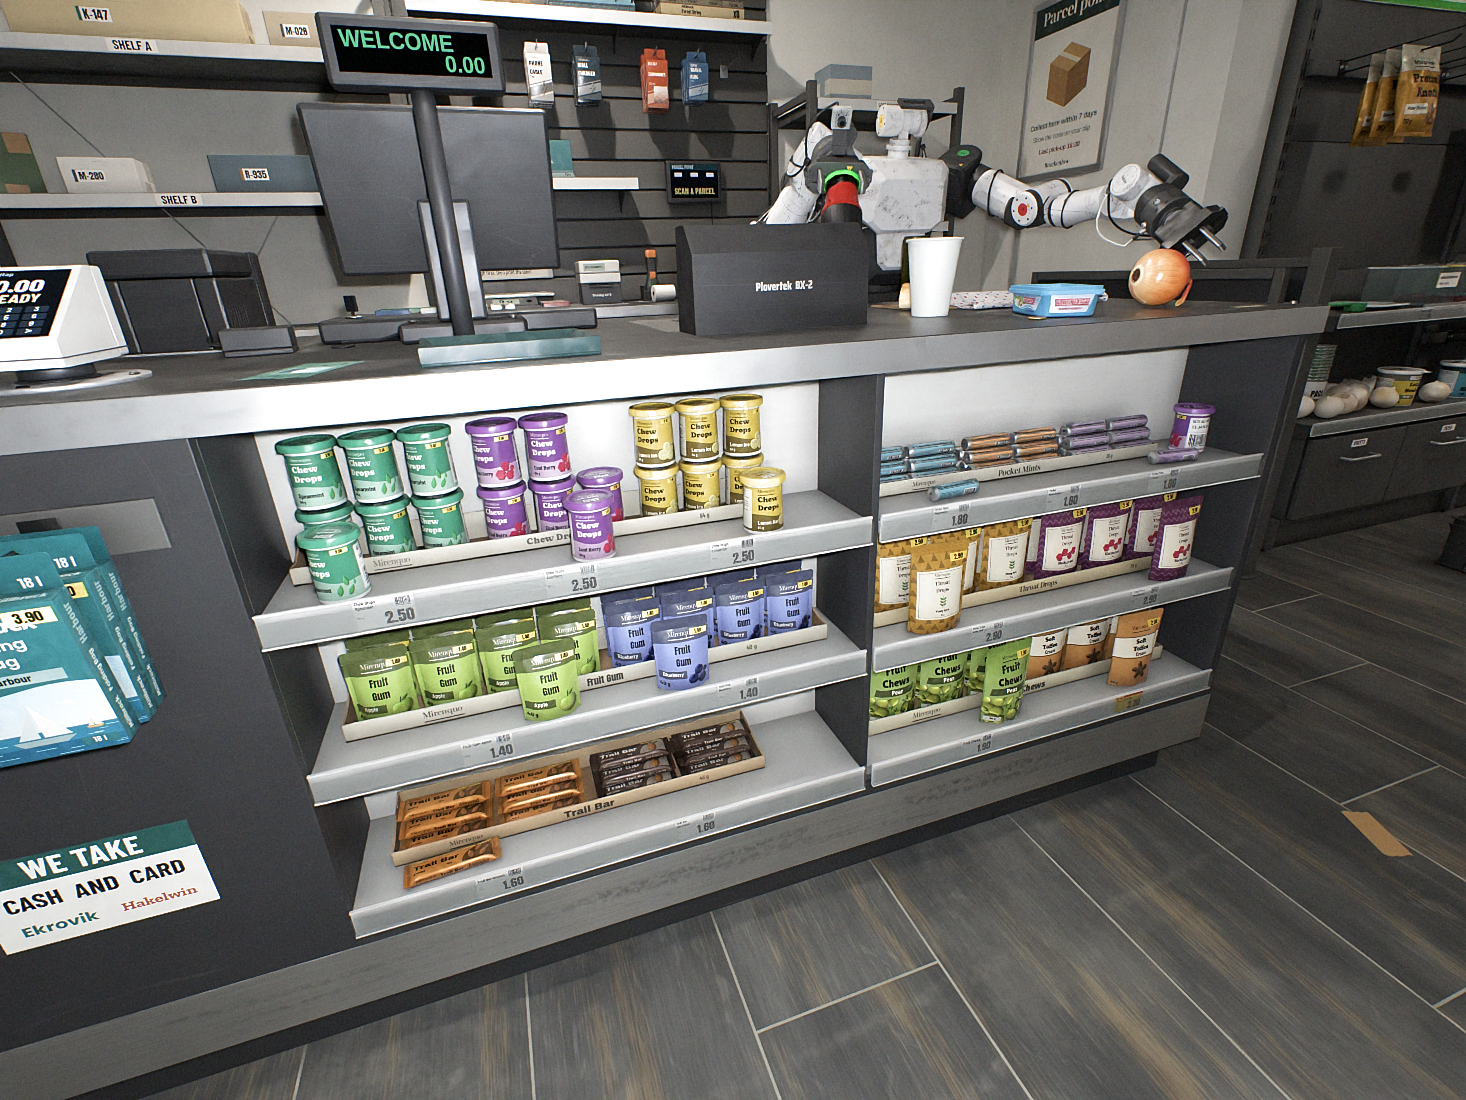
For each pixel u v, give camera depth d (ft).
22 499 2.000
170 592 2.211
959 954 3.482
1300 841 4.065
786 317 3.234
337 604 2.410
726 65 8.428
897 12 8.937
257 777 2.512
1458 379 8.256
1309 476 7.563
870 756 3.661
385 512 2.675
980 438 3.590
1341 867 3.885
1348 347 8.581
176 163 7.123
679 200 8.652
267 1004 2.851
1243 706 5.285
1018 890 3.822
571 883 3.165
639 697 3.057
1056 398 3.863
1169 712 4.258
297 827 2.631
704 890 3.460
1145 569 4.093
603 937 3.570
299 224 7.637
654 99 7.870
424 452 2.661
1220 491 4.015
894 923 3.659
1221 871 3.890
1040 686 4.144
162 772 2.395
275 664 2.482
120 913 2.517
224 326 3.207
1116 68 7.942
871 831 3.723
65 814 2.338
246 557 2.379
